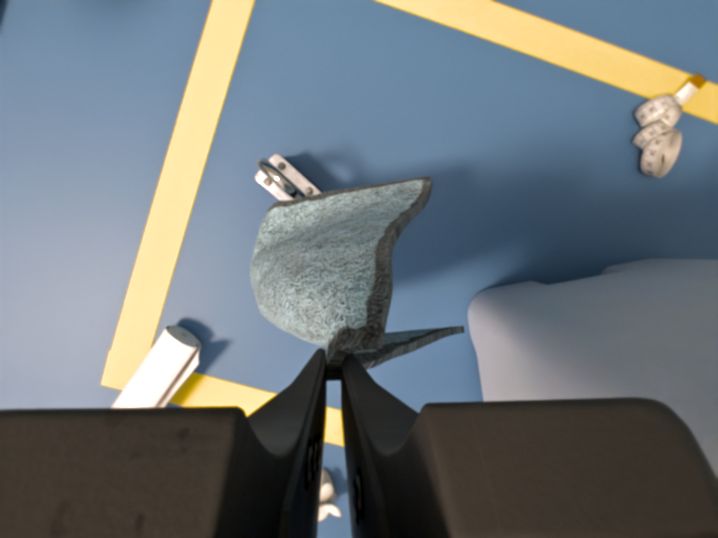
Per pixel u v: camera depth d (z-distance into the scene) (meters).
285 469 0.058
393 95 0.409
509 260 0.431
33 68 0.385
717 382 0.152
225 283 0.414
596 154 0.427
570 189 0.428
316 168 0.410
